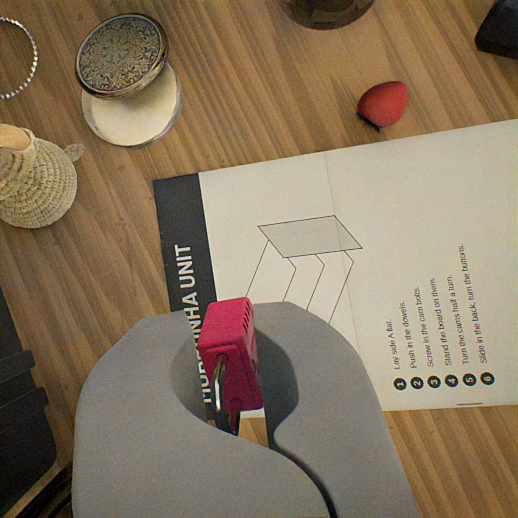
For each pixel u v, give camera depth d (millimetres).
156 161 382
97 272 387
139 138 386
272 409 180
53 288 395
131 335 188
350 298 339
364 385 139
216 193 366
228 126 370
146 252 379
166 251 373
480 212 323
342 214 344
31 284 400
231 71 373
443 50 338
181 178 374
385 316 332
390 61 346
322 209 347
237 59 372
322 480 114
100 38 387
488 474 313
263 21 370
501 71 328
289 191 354
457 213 326
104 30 389
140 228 381
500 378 314
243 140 367
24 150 322
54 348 391
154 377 155
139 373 158
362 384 139
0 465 323
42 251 400
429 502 320
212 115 374
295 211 352
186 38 383
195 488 117
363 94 332
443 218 328
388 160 339
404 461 325
